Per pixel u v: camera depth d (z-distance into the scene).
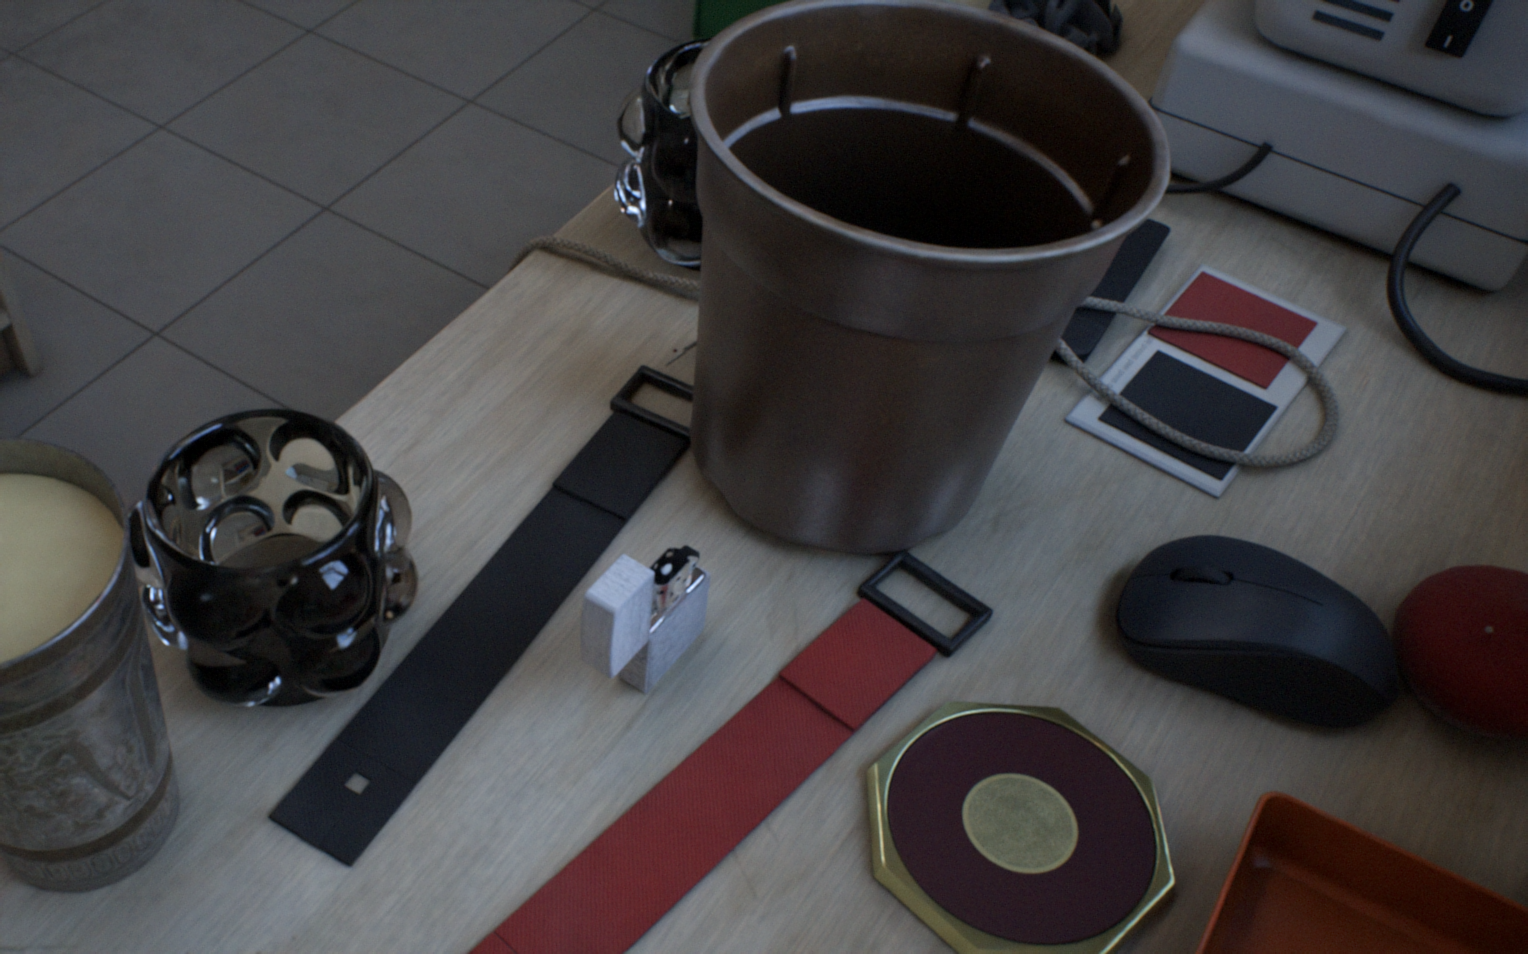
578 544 0.593
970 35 0.563
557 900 0.494
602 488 0.609
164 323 1.805
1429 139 0.662
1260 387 0.654
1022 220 0.580
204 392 1.730
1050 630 0.571
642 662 0.536
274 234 1.914
